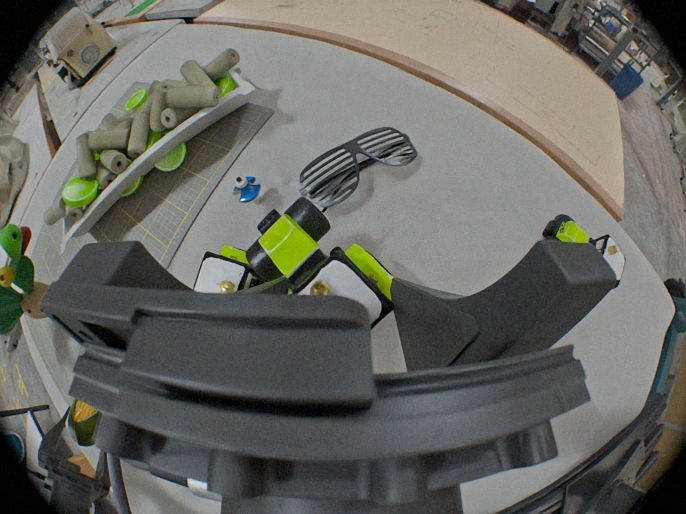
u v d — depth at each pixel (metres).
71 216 0.198
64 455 0.768
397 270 0.256
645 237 1.038
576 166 0.305
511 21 0.420
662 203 1.099
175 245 0.266
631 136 1.254
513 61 0.366
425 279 0.253
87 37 0.324
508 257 0.255
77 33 0.280
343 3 0.420
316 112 0.304
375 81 0.313
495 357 0.051
